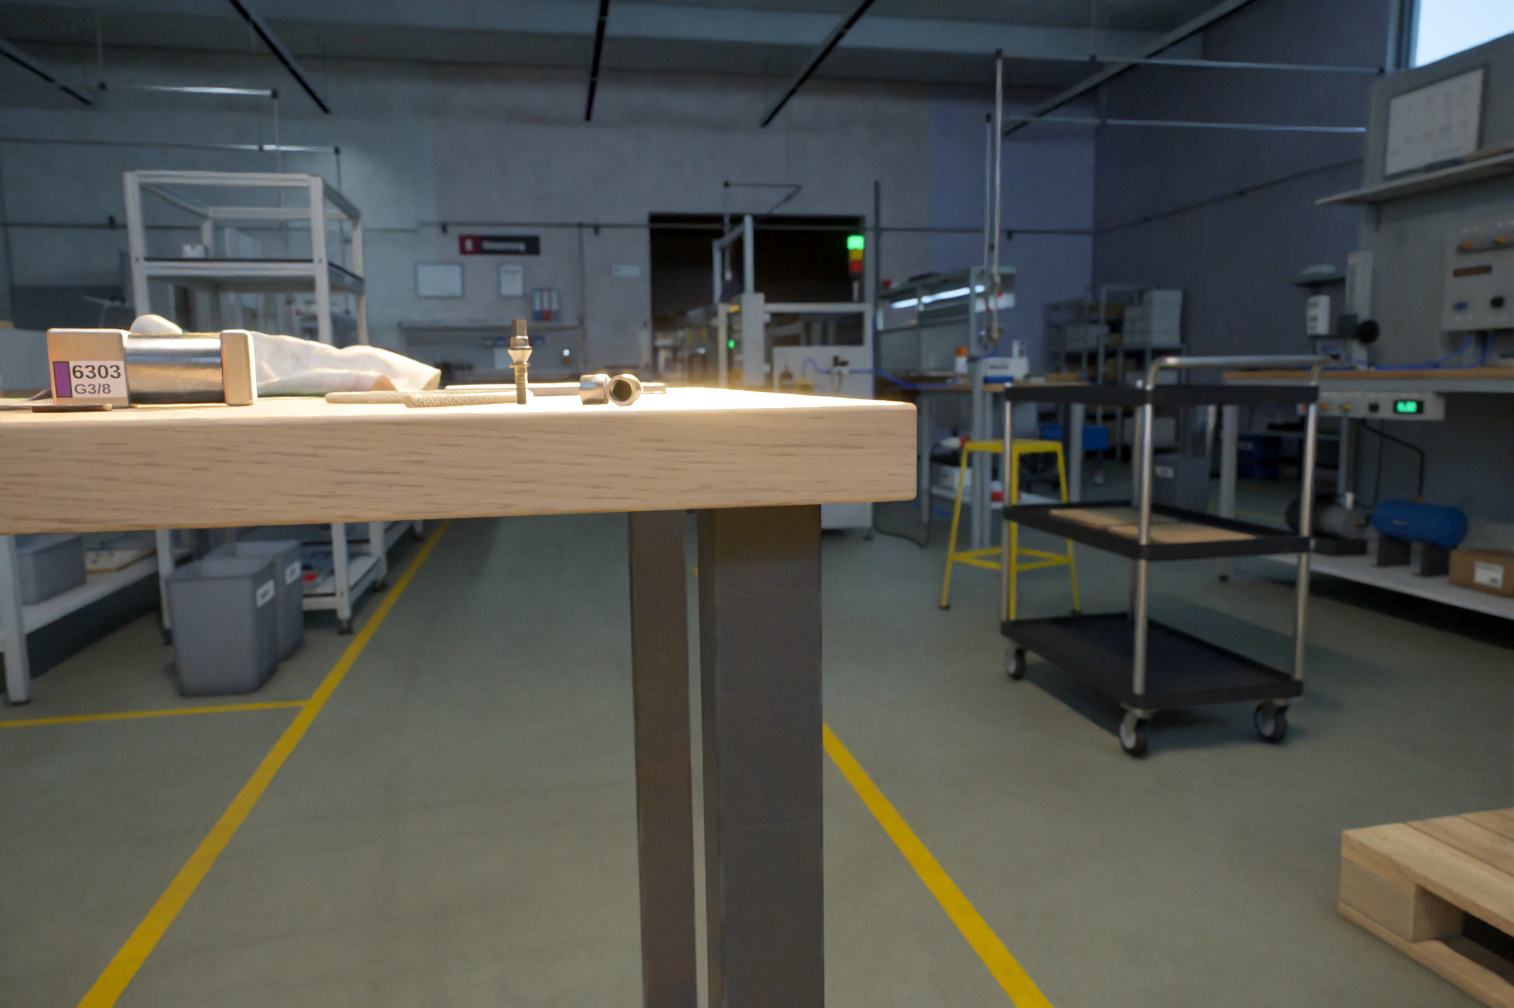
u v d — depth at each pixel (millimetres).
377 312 10239
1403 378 3467
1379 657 3273
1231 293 9335
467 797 2274
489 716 2823
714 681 462
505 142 10285
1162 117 10270
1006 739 2593
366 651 3517
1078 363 11778
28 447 359
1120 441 10483
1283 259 8662
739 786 468
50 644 3666
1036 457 7848
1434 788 2253
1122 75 10929
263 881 1900
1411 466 4253
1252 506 6906
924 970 1591
